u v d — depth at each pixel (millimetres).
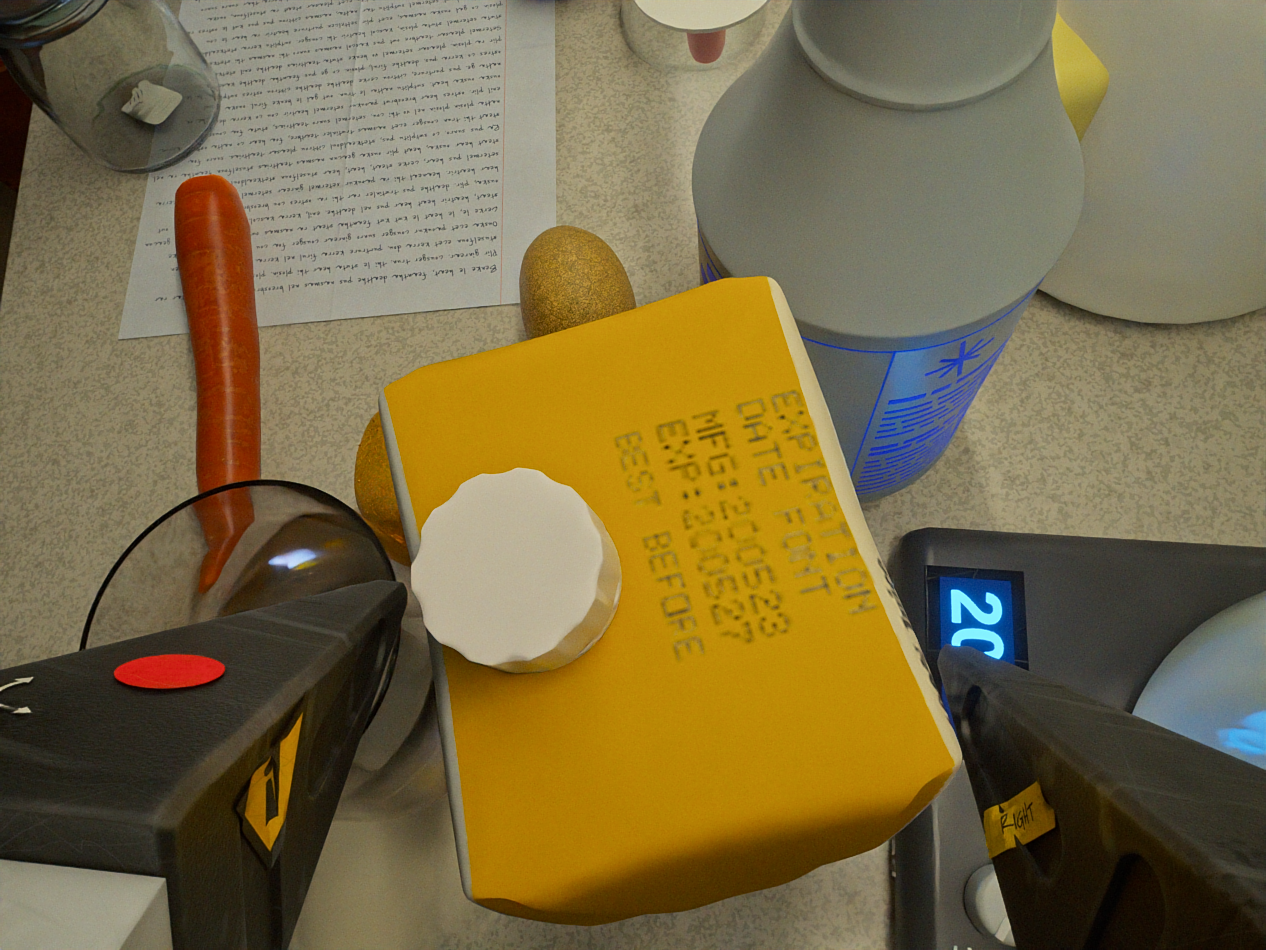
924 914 236
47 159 396
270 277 358
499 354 113
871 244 172
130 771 58
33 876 54
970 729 104
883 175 162
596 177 356
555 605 90
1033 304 314
